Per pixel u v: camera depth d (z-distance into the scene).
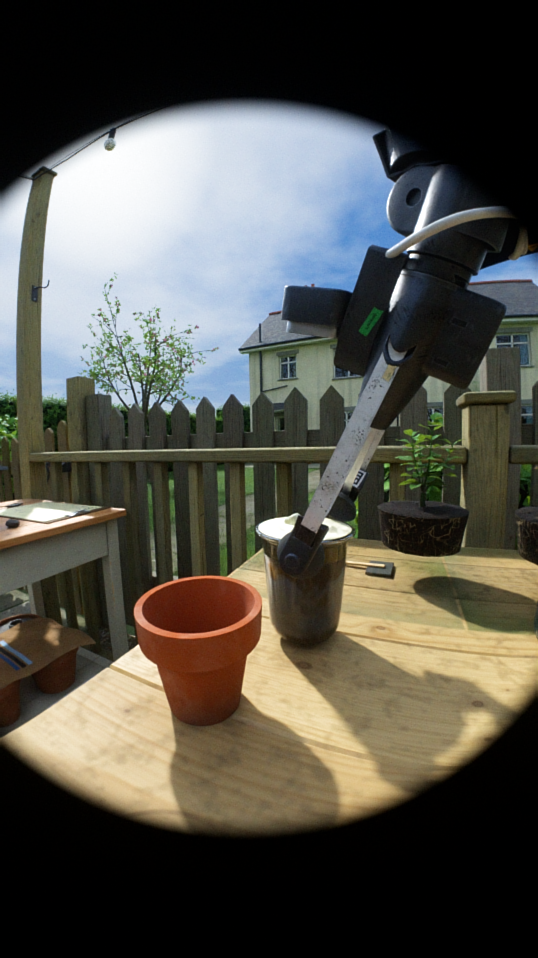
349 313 0.198
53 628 1.001
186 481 1.278
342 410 0.996
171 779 0.162
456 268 0.163
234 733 0.198
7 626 1.006
